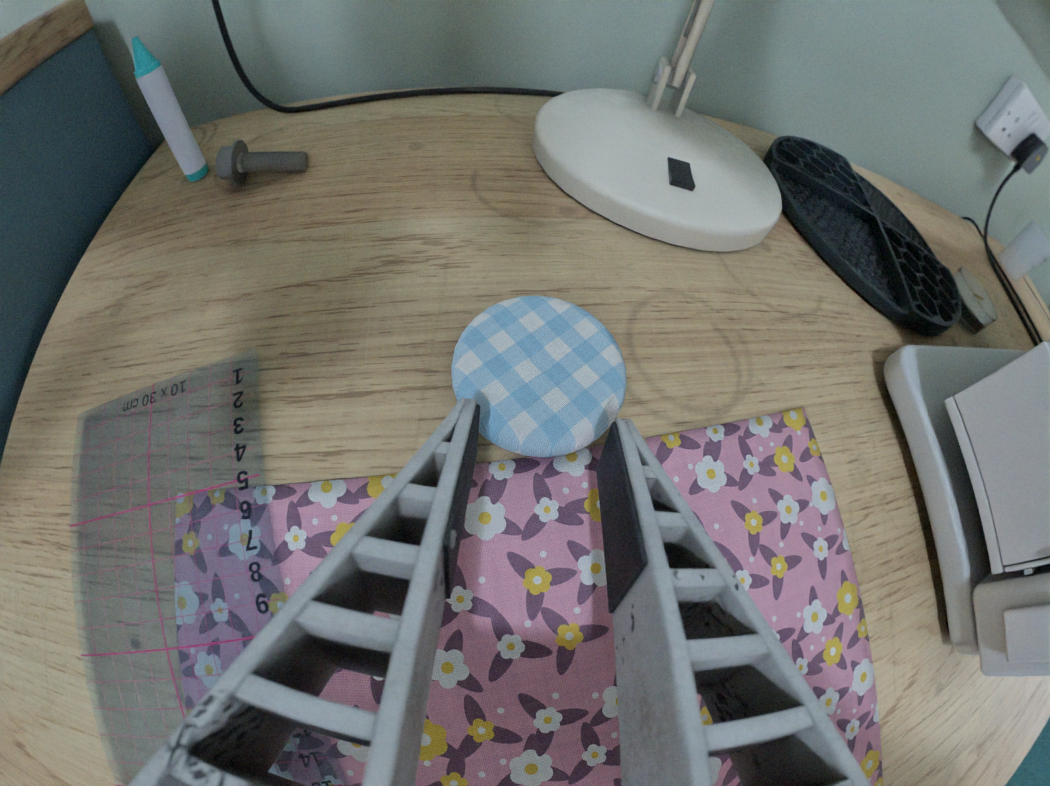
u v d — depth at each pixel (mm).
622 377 128
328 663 54
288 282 145
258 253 151
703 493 125
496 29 214
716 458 131
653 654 52
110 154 162
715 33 213
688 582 58
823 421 145
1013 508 80
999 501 87
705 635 62
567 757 85
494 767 82
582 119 190
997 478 89
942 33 149
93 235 164
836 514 126
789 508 125
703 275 172
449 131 205
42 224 118
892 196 283
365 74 229
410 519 71
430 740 84
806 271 188
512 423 116
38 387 106
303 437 119
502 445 118
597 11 204
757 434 137
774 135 276
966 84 184
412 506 68
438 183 180
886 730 86
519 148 202
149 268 142
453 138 201
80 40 94
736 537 119
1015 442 82
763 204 181
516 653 98
